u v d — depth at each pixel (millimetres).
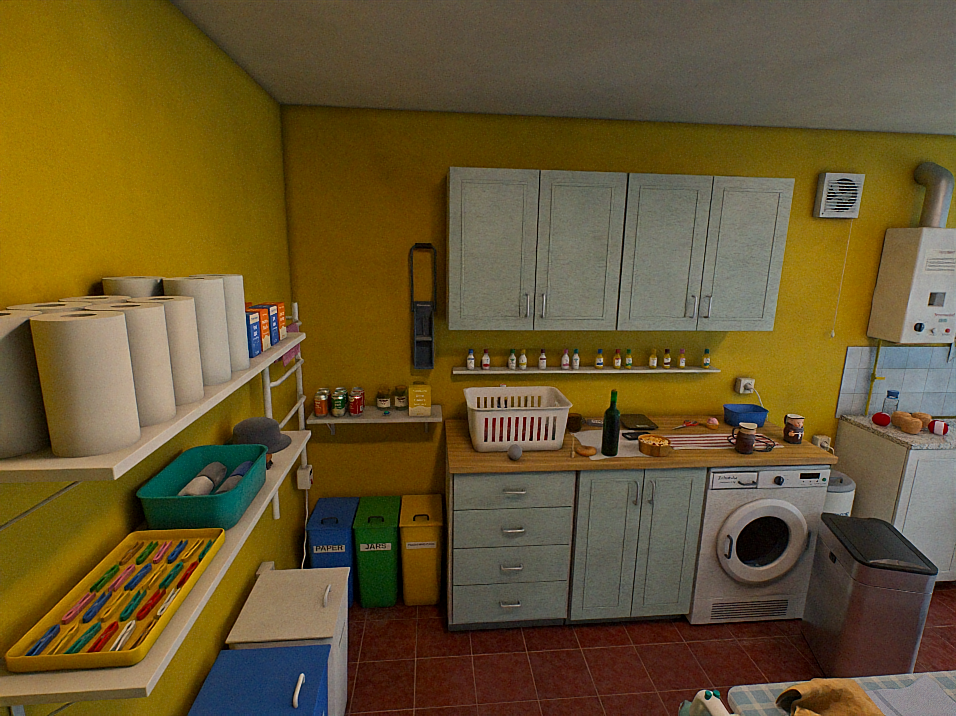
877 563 2009
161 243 1313
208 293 1058
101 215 1074
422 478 2836
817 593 2349
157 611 922
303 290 2550
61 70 958
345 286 2566
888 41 1528
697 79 1901
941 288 2648
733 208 2349
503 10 1376
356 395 2504
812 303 2834
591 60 1730
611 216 2299
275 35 1572
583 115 2450
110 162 1104
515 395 2602
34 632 845
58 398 701
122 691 769
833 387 2963
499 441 2319
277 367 2306
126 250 1162
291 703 1407
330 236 2506
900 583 1993
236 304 1193
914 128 2578
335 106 2375
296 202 2457
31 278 885
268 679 1483
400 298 2606
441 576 2859
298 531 2663
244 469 1381
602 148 2541
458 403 2760
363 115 2401
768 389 2925
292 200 2453
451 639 2403
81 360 698
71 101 985
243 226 1891
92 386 711
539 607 2394
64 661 792
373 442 2762
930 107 2205
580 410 2839
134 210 1194
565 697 2106
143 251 1231
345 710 2027
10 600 839
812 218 2727
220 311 1091
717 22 1423
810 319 2854
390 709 2035
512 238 2280
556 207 2269
